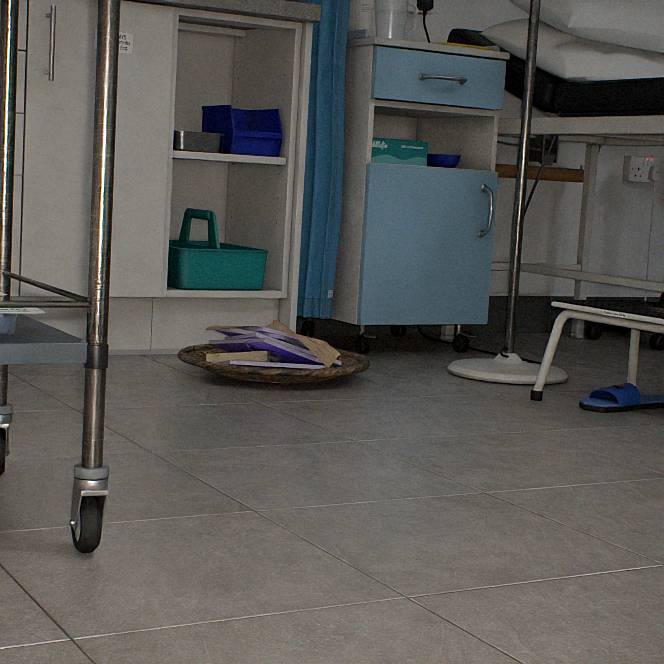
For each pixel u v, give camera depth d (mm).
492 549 1708
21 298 3132
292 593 1480
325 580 1535
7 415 1911
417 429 2511
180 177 3638
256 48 3541
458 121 3773
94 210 1516
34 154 3037
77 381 2836
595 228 4412
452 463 2223
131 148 3150
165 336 3326
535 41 3196
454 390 3018
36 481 1929
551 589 1552
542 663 1308
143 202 3182
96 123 1506
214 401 2688
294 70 3356
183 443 2257
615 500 2024
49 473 1983
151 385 2840
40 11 3001
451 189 3562
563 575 1611
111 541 1643
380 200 3457
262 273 3398
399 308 3530
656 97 3173
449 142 3813
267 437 2351
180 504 1844
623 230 4473
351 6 3580
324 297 3426
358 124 3475
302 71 3354
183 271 3292
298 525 1770
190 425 2420
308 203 3460
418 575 1576
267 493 1938
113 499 1851
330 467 2136
